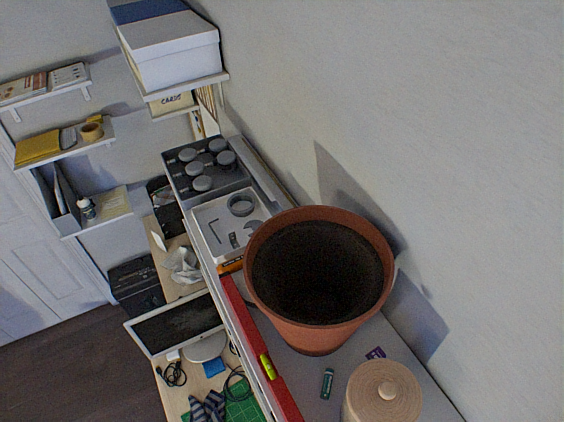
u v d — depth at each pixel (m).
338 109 0.538
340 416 0.511
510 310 0.362
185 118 1.914
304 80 0.601
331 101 0.548
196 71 0.955
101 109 1.664
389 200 0.503
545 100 0.253
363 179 0.547
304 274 0.632
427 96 0.366
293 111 0.689
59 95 1.528
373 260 0.524
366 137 0.498
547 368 0.337
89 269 2.250
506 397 0.410
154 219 2.175
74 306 2.450
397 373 0.448
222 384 1.474
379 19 0.385
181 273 1.859
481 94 0.305
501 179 0.319
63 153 1.481
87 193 1.915
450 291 0.448
